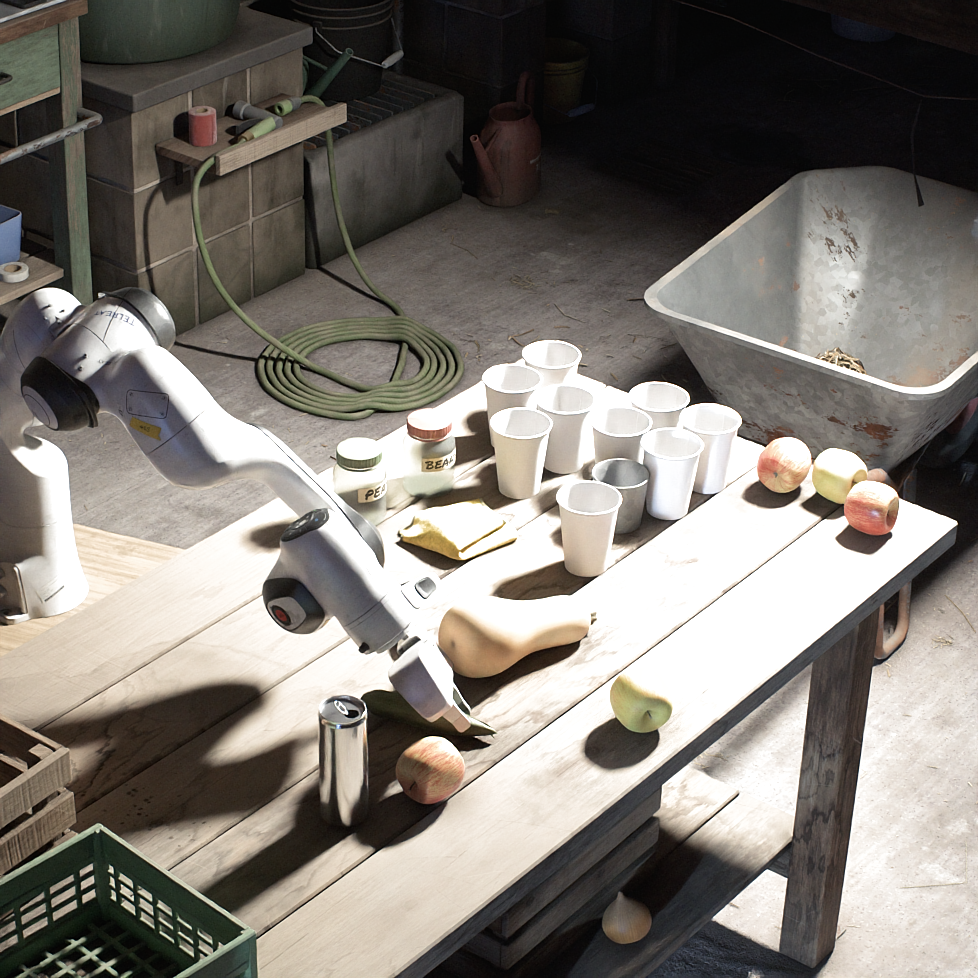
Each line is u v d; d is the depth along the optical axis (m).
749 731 4.362
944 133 6.900
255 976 2.512
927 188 4.933
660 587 3.320
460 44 6.562
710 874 3.661
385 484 3.426
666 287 4.559
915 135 6.877
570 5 6.933
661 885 3.636
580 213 6.325
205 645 3.173
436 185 6.279
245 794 2.899
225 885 2.750
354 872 2.778
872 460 4.448
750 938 3.867
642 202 6.398
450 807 2.889
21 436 3.313
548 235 6.200
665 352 5.648
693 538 3.433
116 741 2.984
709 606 3.282
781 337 4.844
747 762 4.281
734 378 4.508
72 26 5.128
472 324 5.750
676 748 3.001
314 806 2.883
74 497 5.019
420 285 5.928
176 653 3.155
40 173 5.575
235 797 2.894
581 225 6.257
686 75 7.237
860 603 3.300
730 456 3.522
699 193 6.460
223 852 2.802
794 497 3.538
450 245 6.134
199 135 5.355
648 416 3.511
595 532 3.294
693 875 3.658
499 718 3.048
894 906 3.939
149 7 5.313
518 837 2.842
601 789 2.926
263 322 5.737
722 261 4.706
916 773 4.258
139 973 2.613
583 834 2.871
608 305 5.855
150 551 3.597
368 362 5.570
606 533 3.305
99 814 2.856
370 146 6.005
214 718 3.033
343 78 6.131
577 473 3.585
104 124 5.361
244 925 2.494
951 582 4.809
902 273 4.897
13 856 2.658
